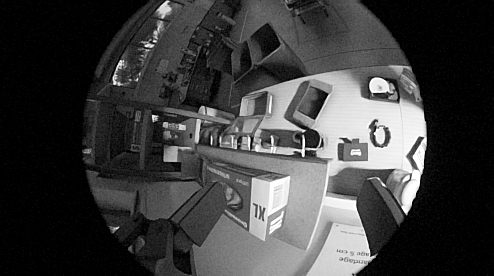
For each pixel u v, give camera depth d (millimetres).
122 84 5507
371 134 324
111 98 300
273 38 976
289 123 603
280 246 188
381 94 275
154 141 2271
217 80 3313
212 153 454
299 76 1003
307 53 1397
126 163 612
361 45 817
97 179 211
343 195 361
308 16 1332
